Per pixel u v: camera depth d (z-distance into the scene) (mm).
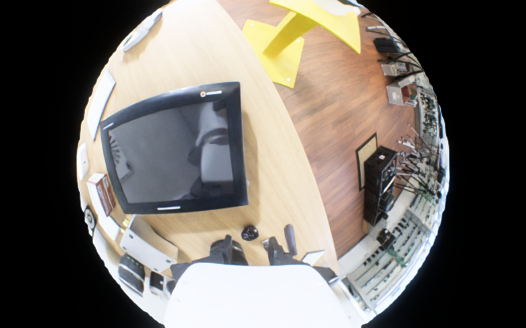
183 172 126
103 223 123
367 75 1019
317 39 792
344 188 1443
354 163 1354
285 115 165
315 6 195
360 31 780
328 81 957
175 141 114
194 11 78
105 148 83
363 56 924
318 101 1001
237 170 140
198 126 116
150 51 86
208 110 114
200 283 58
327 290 55
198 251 207
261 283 66
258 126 162
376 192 1348
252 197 193
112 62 50
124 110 83
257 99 150
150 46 82
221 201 147
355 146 1274
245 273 77
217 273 73
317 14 212
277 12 630
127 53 65
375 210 1501
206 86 104
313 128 1073
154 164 114
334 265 418
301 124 1035
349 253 2199
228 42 115
